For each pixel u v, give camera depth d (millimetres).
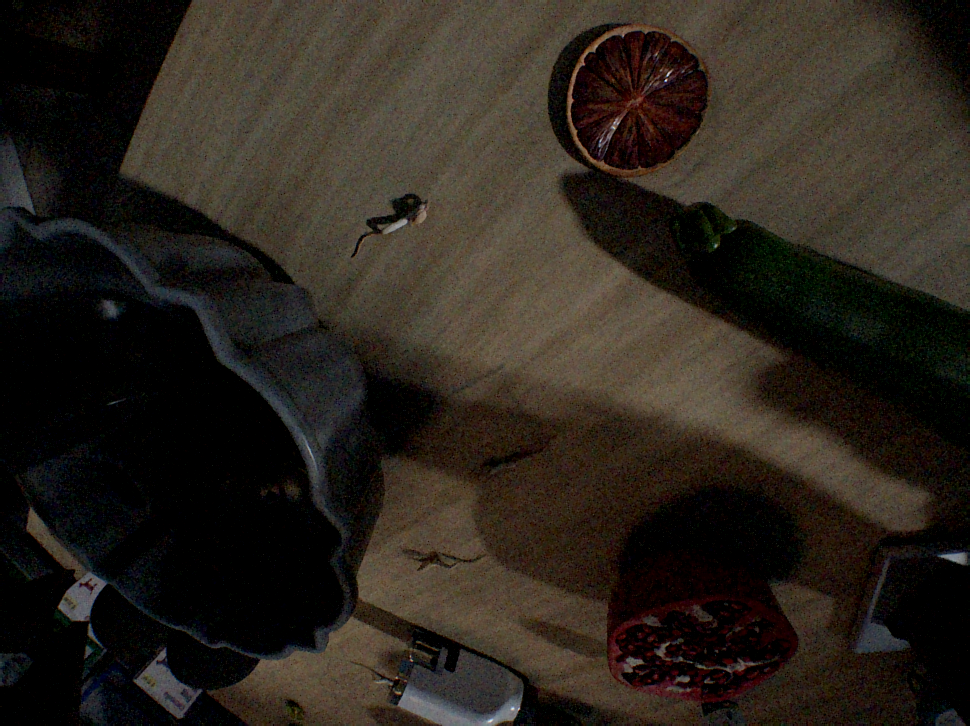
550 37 150
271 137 192
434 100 169
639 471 213
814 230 152
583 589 255
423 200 186
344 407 166
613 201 168
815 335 135
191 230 223
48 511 218
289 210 204
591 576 249
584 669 287
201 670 278
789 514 201
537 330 197
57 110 1184
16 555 1236
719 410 190
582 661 284
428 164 180
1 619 143
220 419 201
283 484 272
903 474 178
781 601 223
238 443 209
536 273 187
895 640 202
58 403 223
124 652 309
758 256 131
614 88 149
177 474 179
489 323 202
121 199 228
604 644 271
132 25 1017
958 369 117
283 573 251
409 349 218
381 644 337
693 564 190
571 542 242
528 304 193
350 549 167
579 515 233
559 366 201
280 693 442
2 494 1563
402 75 168
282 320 161
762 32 132
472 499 247
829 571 208
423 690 269
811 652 233
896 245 146
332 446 153
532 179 172
